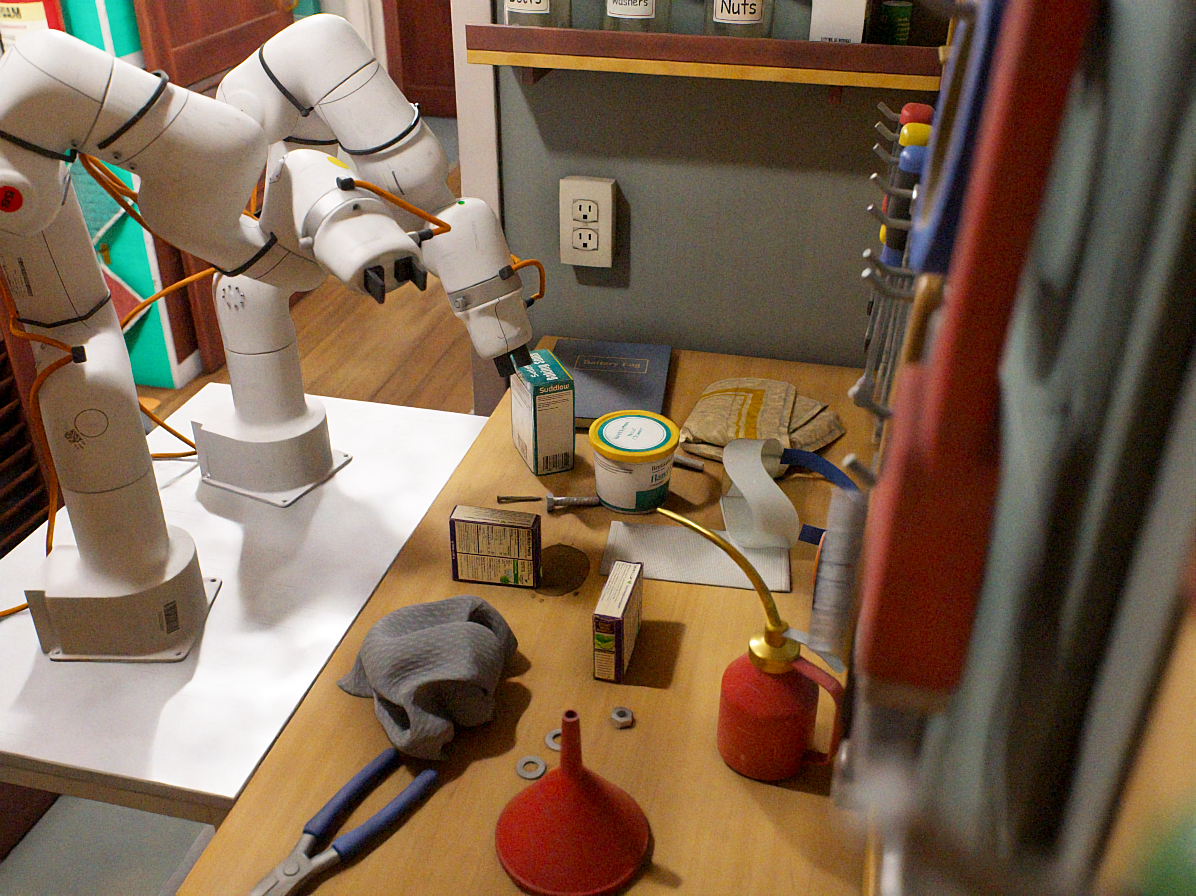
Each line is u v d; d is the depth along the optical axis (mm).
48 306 1041
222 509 1299
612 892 819
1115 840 290
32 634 1108
